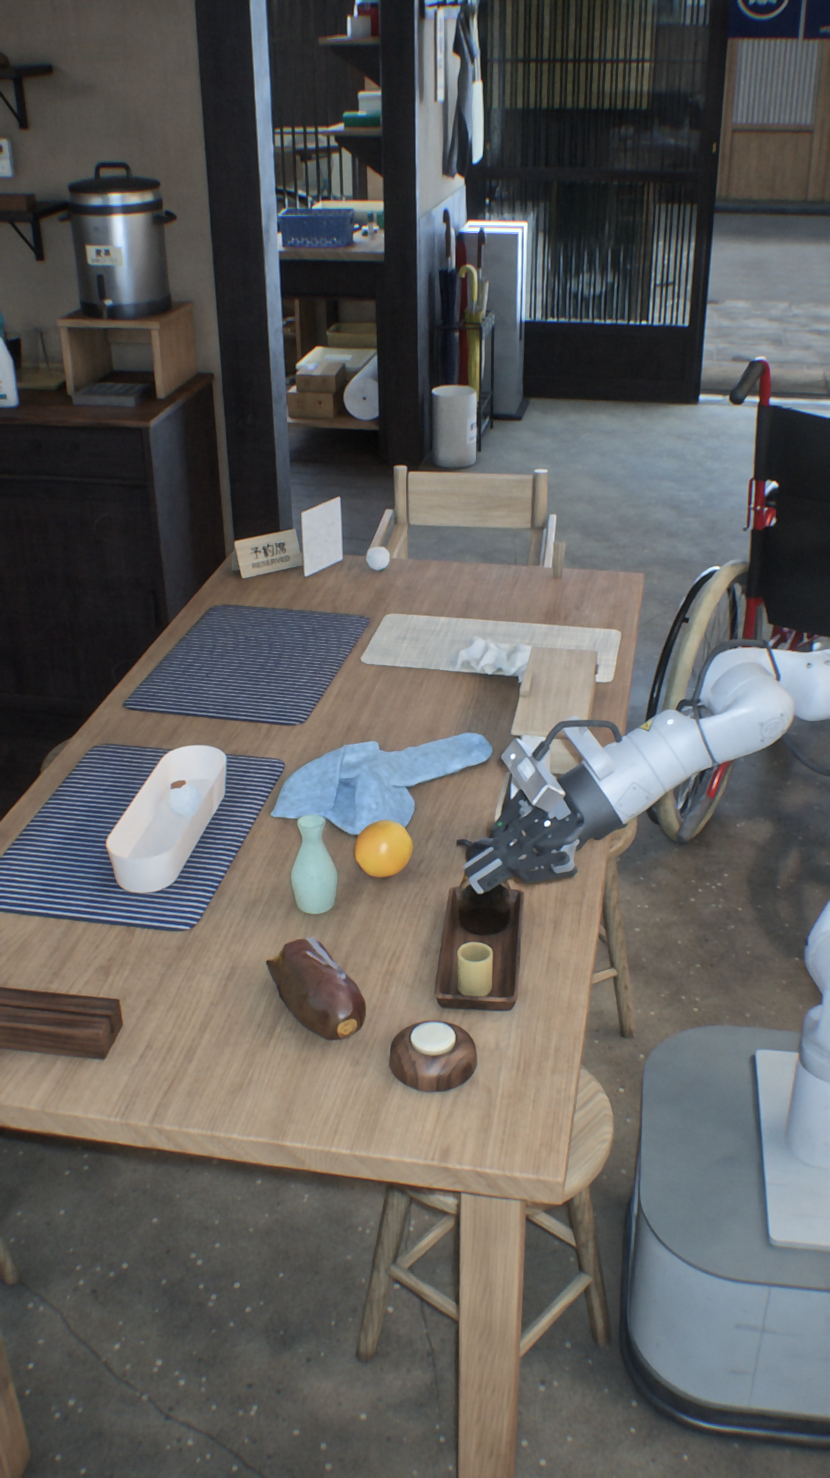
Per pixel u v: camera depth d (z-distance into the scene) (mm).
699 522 4816
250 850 1682
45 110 3175
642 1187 1753
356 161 6005
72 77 3128
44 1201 2131
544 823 1373
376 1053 1358
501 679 2090
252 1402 1819
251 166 3144
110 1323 1931
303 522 2418
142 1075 1333
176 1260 2029
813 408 6097
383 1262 1777
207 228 3236
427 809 1762
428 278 5271
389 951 1502
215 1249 2047
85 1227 2085
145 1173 2182
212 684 2080
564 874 1350
